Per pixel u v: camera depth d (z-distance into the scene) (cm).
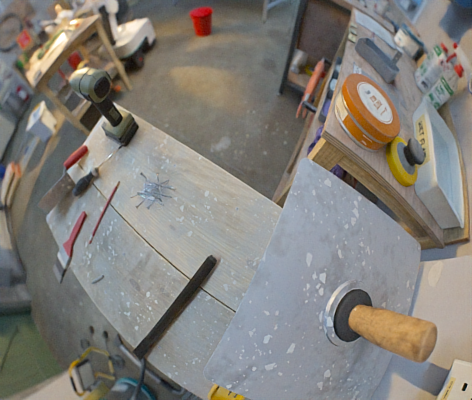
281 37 168.7
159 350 28.8
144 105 139.3
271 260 20.0
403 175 19.7
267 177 118.1
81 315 89.7
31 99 179.8
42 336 76.5
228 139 126.5
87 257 34.1
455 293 8.7
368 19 42.0
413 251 18.9
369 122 18.6
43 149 135.3
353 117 20.9
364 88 20.5
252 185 116.7
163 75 150.0
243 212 37.0
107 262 34.0
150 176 39.6
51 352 73.1
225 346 17.2
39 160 131.1
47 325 81.6
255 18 184.3
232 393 25.7
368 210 21.2
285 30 175.1
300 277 19.3
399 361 12.8
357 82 20.8
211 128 129.5
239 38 166.3
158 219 36.8
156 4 223.4
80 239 35.3
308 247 20.2
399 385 9.7
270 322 17.9
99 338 85.9
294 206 21.7
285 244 20.4
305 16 74.7
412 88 29.7
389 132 18.2
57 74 186.4
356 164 25.6
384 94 20.6
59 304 89.9
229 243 35.3
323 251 20.0
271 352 16.8
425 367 7.4
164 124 132.0
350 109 20.6
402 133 24.3
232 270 33.9
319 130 57.8
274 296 18.8
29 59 118.7
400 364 12.2
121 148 42.1
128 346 86.4
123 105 141.3
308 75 125.2
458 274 9.4
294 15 193.3
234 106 135.2
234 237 35.7
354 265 19.2
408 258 18.7
